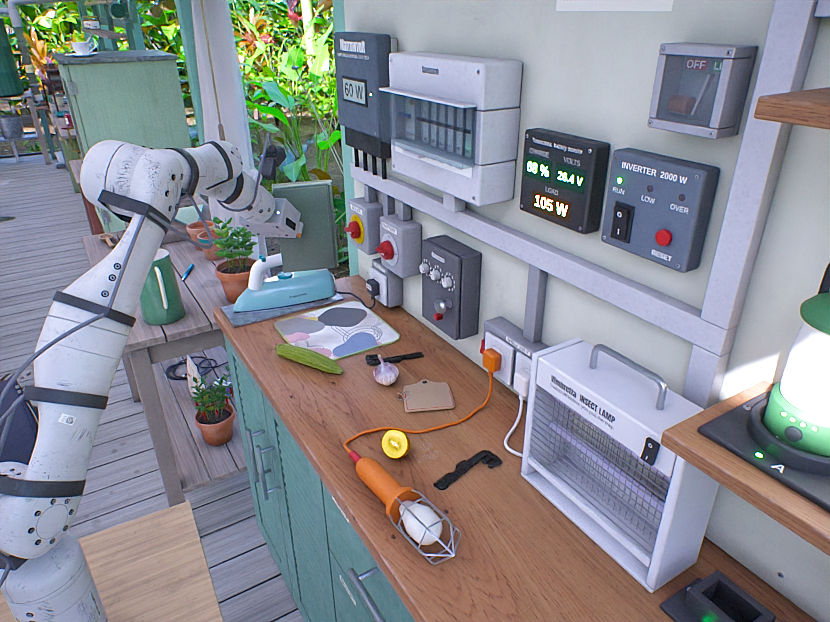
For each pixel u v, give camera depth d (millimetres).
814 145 654
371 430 1149
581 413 863
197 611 896
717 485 803
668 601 812
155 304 1733
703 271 809
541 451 1025
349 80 1424
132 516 2154
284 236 1298
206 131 2975
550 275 1077
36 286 3953
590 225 932
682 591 825
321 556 1296
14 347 3241
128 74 3023
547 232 1056
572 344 955
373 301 1618
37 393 681
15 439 2041
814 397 593
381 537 924
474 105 997
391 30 1331
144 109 3121
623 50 832
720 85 682
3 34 6569
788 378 617
